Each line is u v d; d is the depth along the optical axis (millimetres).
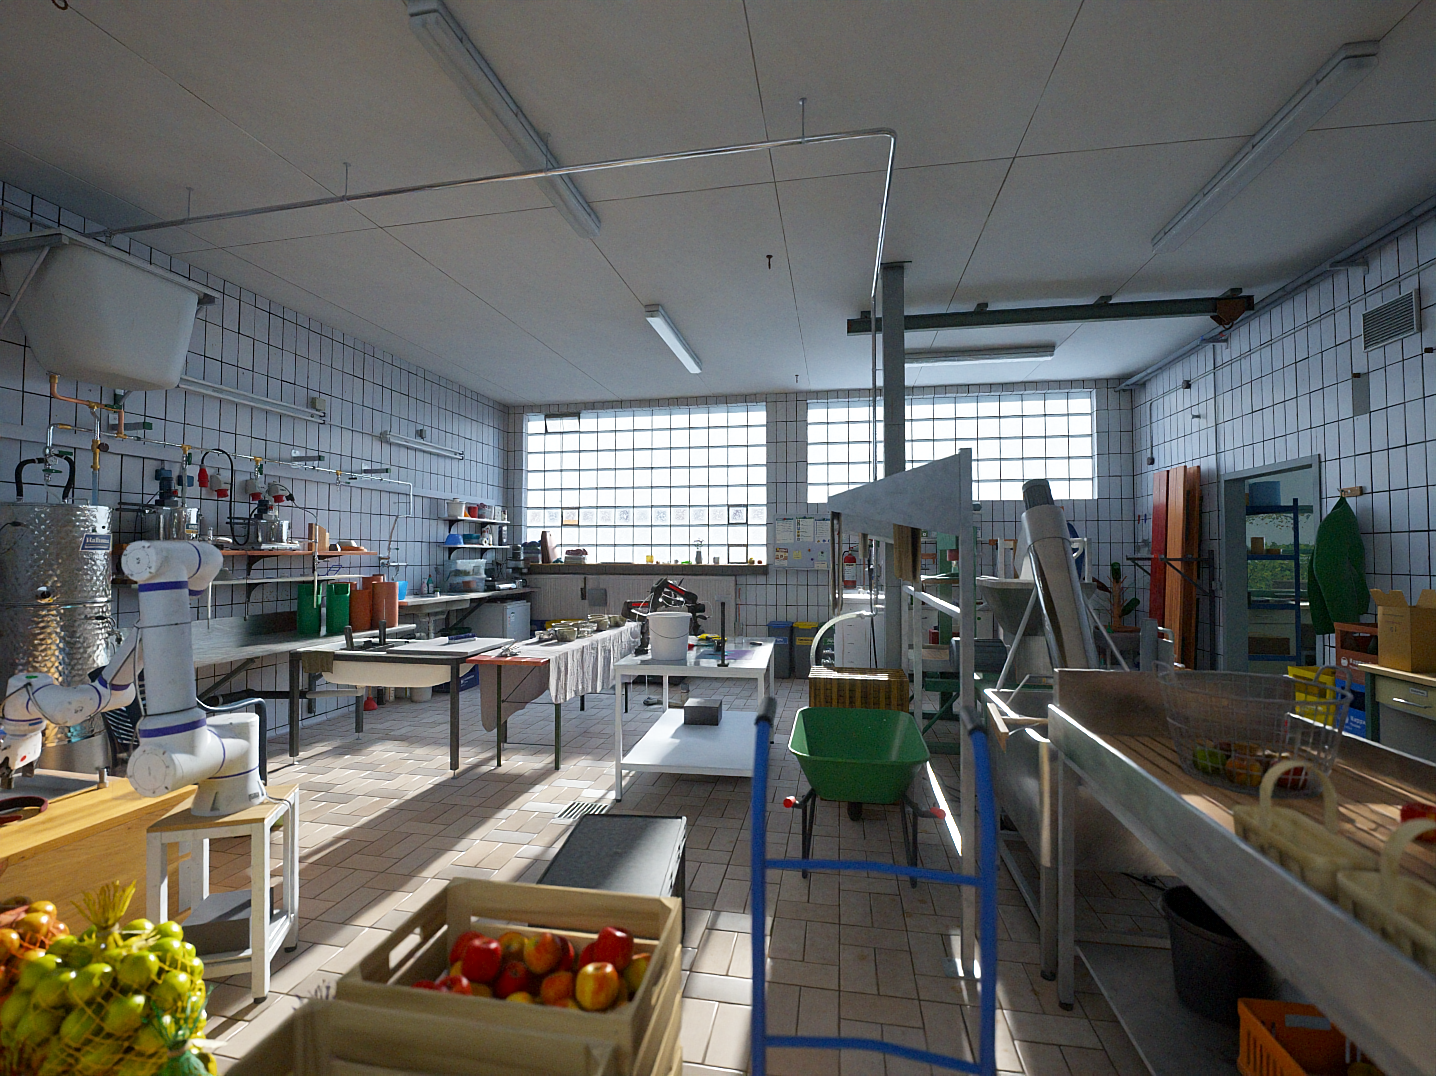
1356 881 926
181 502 3963
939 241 3916
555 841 3058
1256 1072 1337
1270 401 4666
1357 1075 1307
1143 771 1367
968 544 2111
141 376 3386
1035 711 2785
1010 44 2377
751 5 2215
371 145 2976
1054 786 2041
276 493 4760
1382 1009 739
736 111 2761
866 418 7582
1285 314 4491
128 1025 1206
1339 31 2273
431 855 2901
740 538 7833
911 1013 1895
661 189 3363
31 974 1225
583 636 4856
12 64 2418
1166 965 1783
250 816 1937
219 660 3678
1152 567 5978
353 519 5642
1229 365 5163
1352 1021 816
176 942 1330
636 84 2598
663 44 2390
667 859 2021
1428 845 1172
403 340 5734
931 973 2080
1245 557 5192
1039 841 2067
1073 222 3672
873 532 3501
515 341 5778
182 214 3558
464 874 2730
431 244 3951
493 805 3493
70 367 3193
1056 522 2978
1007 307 4960
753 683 6846
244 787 2002
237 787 1986
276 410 4758
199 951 1914
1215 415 5344
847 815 3369
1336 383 4029
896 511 2175
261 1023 1832
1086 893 2568
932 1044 1771
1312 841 1100
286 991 1972
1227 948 1519
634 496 8106
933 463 2155
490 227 3749
